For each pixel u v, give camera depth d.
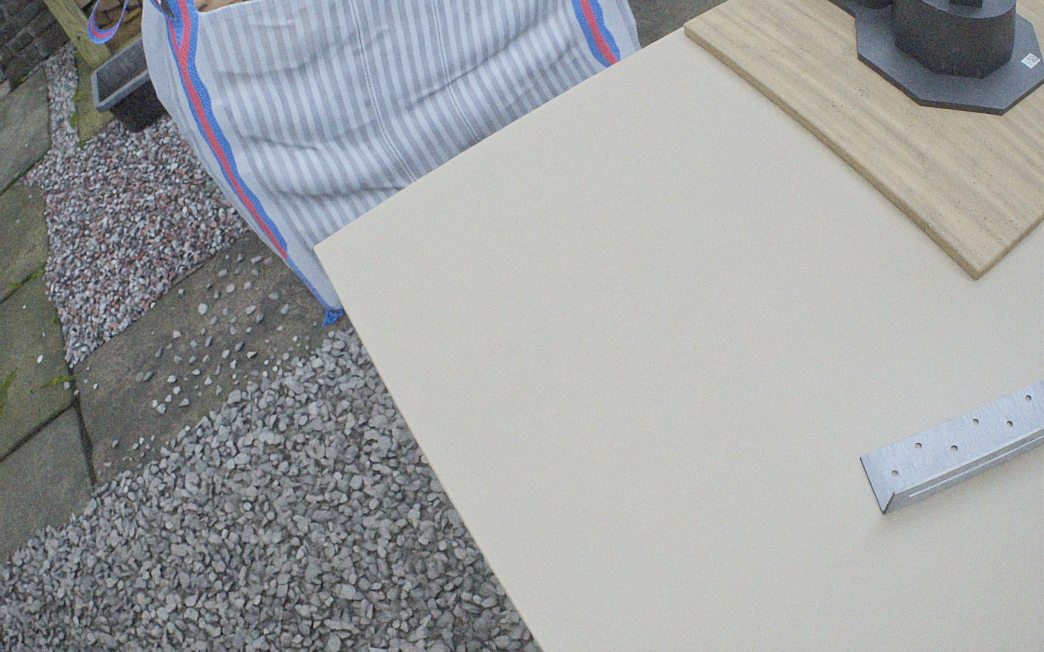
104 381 1.986
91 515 1.767
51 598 1.656
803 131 0.707
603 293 0.662
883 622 0.476
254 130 1.395
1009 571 0.468
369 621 1.494
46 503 1.816
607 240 0.690
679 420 0.590
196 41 1.230
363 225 0.764
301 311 1.942
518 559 0.561
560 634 0.525
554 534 0.565
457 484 0.602
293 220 1.603
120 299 2.135
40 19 3.070
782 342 0.603
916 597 0.479
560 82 1.662
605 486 0.576
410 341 0.680
